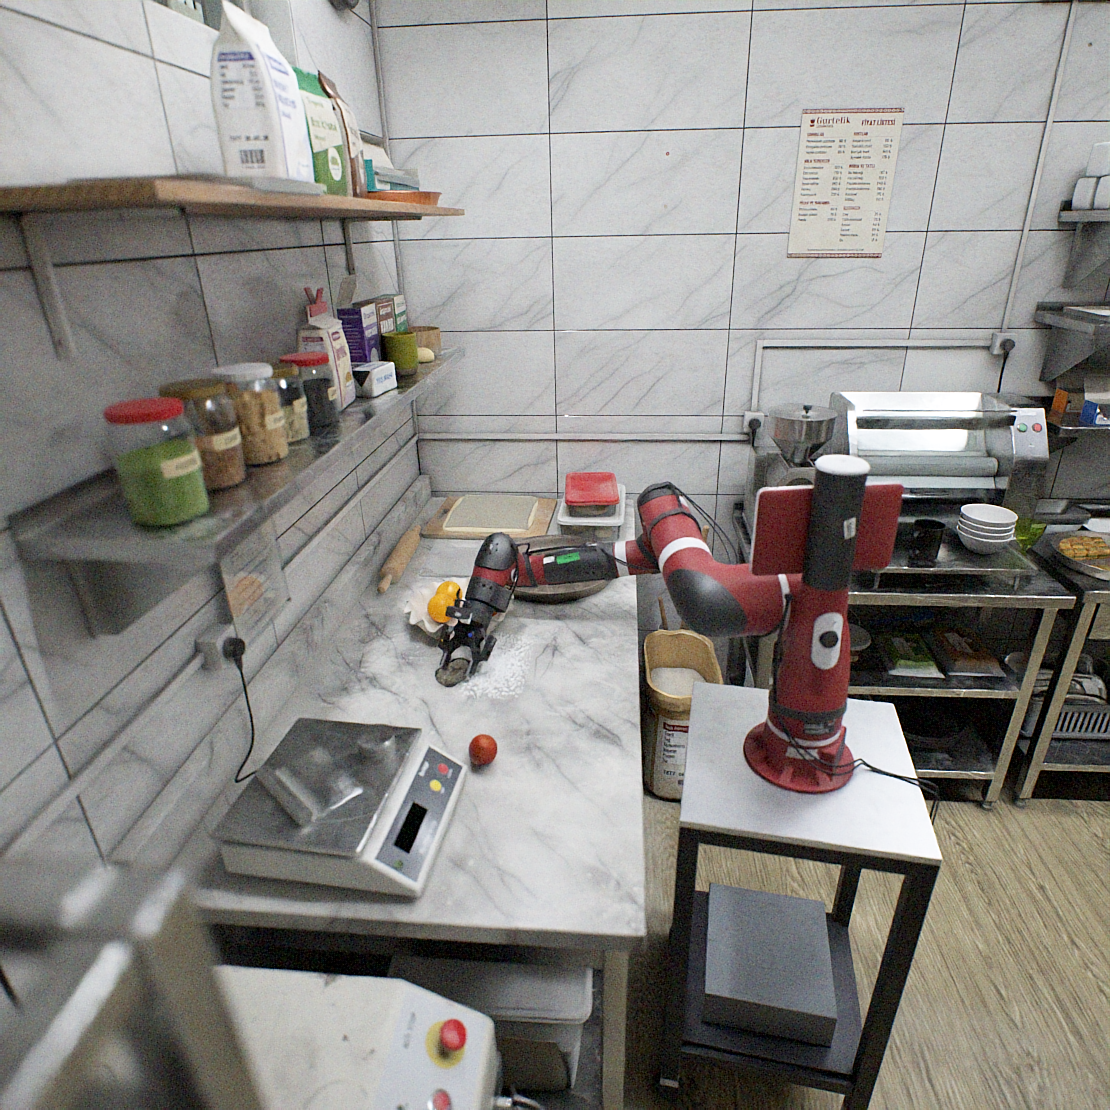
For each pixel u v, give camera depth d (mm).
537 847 1176
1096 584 2056
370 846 1084
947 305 2304
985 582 2103
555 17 2068
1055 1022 1748
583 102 2153
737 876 2175
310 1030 938
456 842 1188
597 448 2606
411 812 1167
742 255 2295
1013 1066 1658
